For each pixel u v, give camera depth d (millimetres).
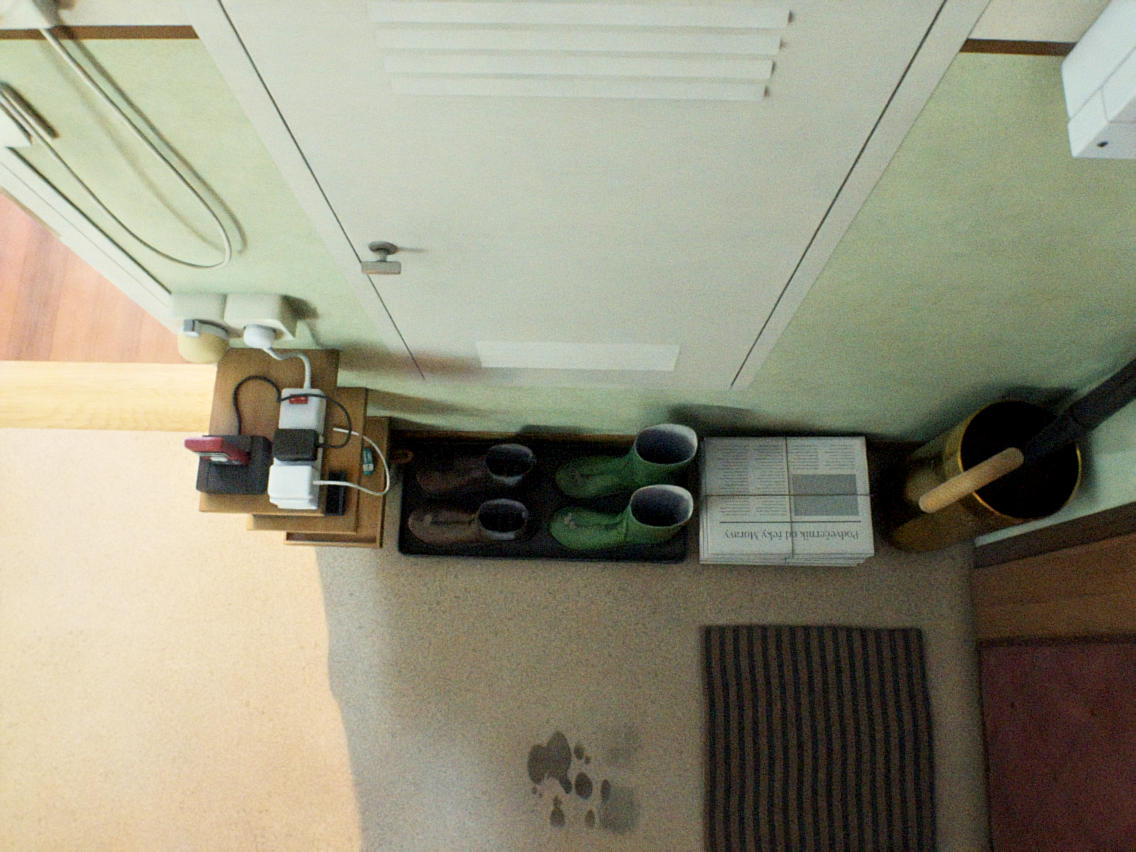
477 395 1539
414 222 922
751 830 1661
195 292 1123
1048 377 1366
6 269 1956
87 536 1809
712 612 1764
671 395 1512
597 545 1749
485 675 1737
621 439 1802
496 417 1678
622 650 1747
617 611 1766
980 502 1353
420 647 1751
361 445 1483
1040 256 964
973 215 881
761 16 608
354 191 862
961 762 1691
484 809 1677
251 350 1323
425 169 820
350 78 691
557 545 1795
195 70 688
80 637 1759
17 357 1905
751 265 1003
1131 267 983
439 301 1128
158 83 704
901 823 1660
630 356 1300
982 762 1690
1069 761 1367
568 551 1792
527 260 1005
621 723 1714
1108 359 1278
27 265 1958
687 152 782
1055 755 1407
